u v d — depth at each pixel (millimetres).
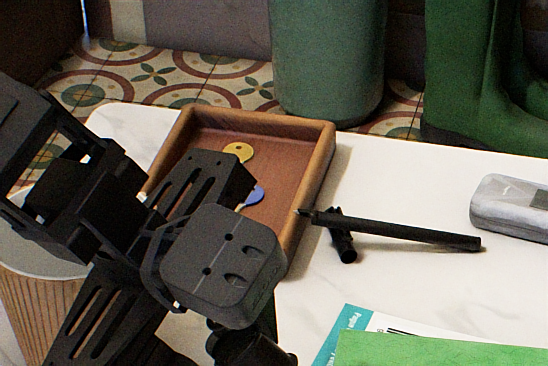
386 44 2561
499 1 2476
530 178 1102
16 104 673
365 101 2551
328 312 964
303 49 2451
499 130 2507
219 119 1101
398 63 2702
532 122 2534
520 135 2507
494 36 2424
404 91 2693
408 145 1124
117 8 2710
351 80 2501
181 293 679
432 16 2402
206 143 1095
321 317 960
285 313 960
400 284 992
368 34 2463
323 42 2436
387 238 1031
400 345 925
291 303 968
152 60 2710
